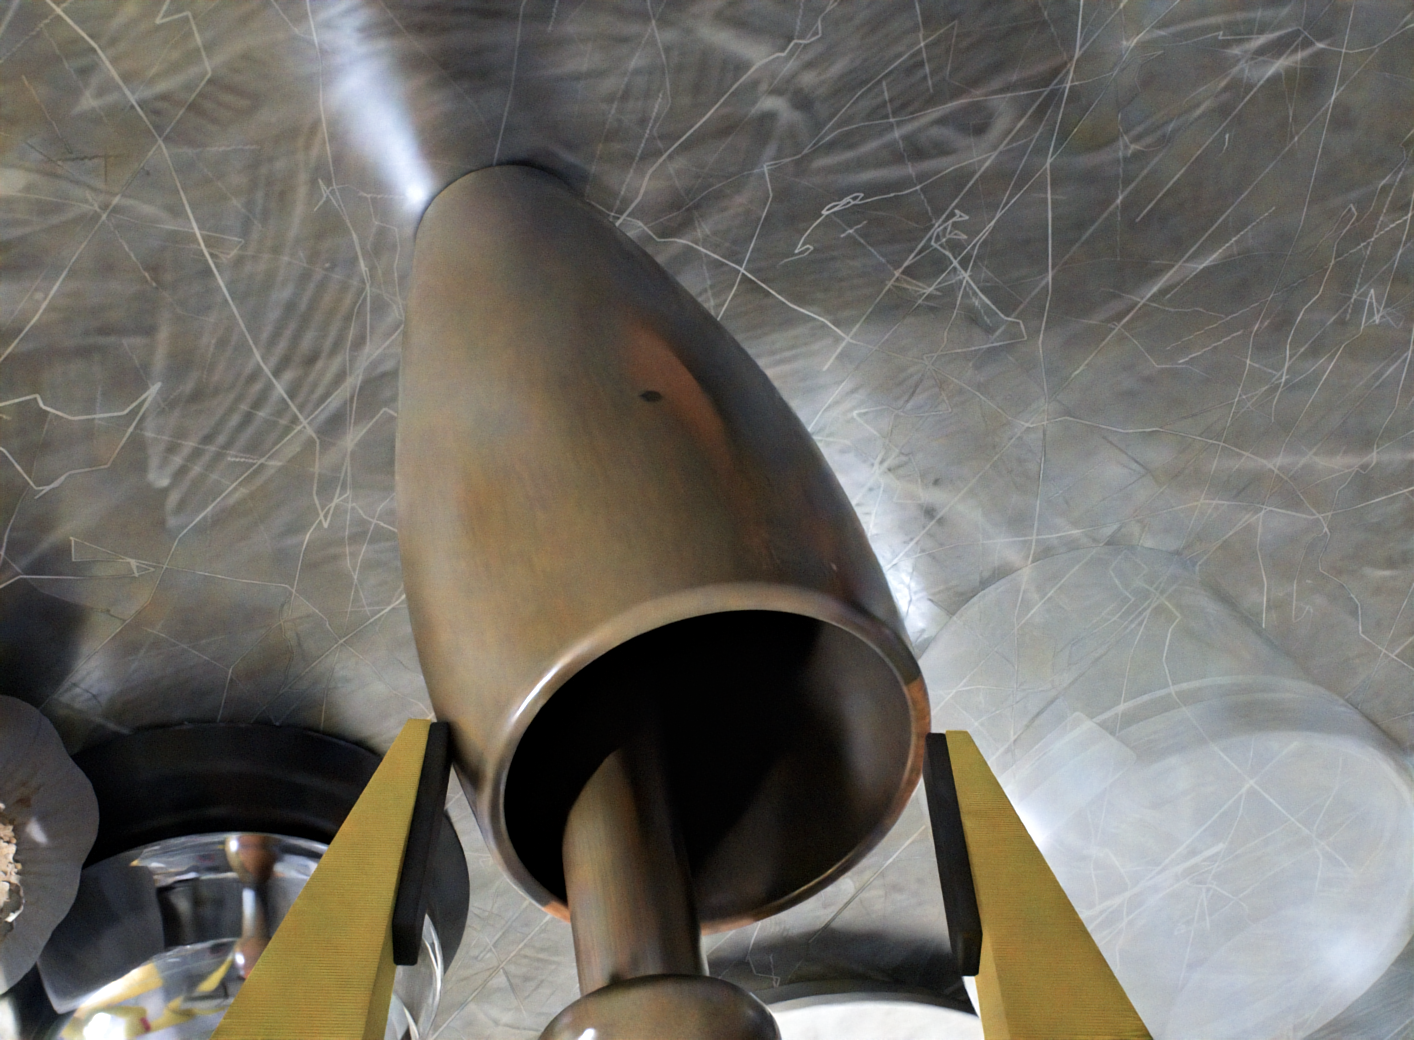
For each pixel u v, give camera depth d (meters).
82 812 0.303
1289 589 0.375
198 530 0.314
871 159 0.306
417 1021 0.336
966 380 0.332
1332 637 0.384
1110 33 0.304
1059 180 0.316
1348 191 0.330
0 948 0.294
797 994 0.400
